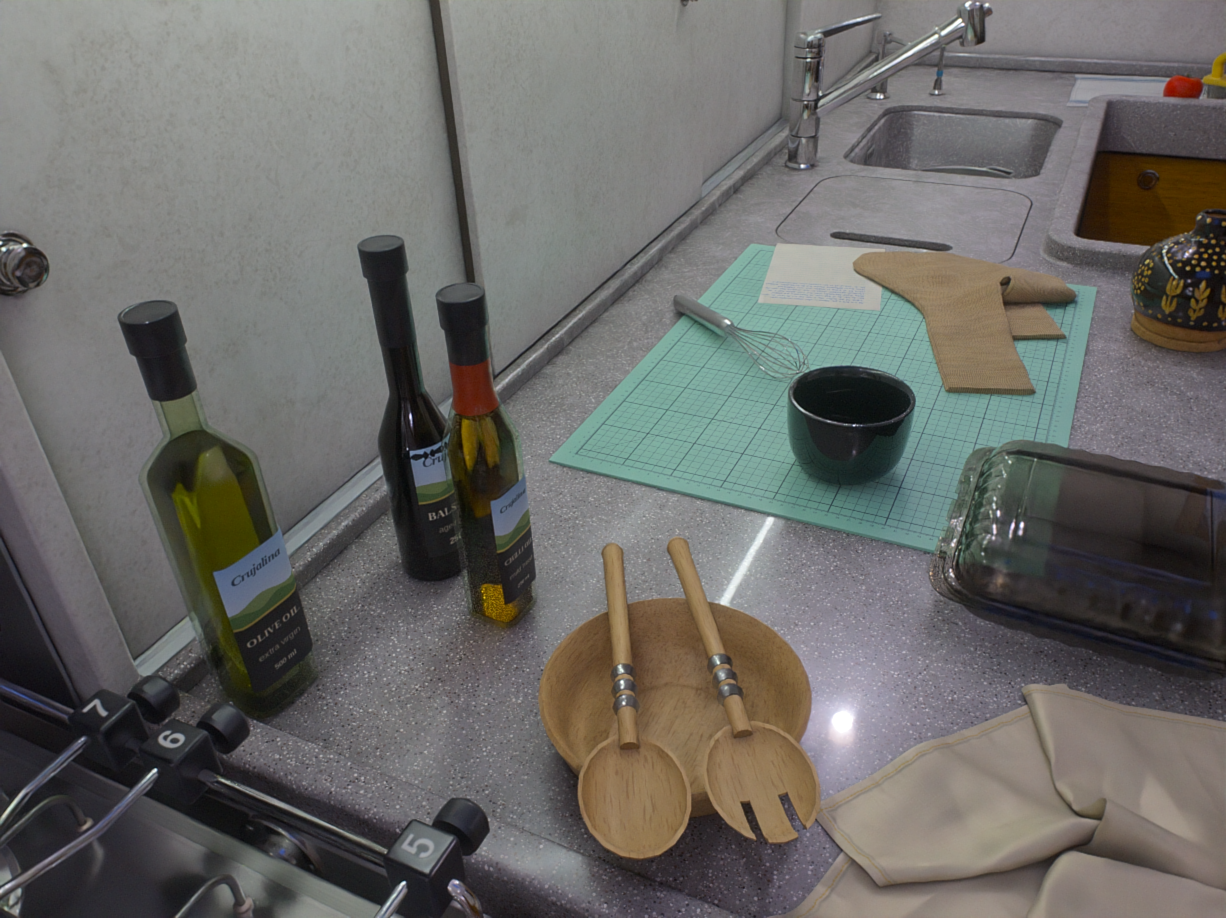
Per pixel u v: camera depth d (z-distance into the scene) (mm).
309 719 703
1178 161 1886
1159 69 2083
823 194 1577
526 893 560
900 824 607
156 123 649
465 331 642
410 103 878
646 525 875
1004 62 2203
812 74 1601
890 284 1251
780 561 825
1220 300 1044
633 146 1259
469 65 908
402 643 764
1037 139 1923
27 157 576
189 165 679
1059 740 645
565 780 649
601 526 876
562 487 929
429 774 658
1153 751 644
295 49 744
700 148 1468
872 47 2327
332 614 795
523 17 972
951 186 1581
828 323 1185
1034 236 1390
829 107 1632
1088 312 1178
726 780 575
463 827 483
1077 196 1430
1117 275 1269
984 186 1573
